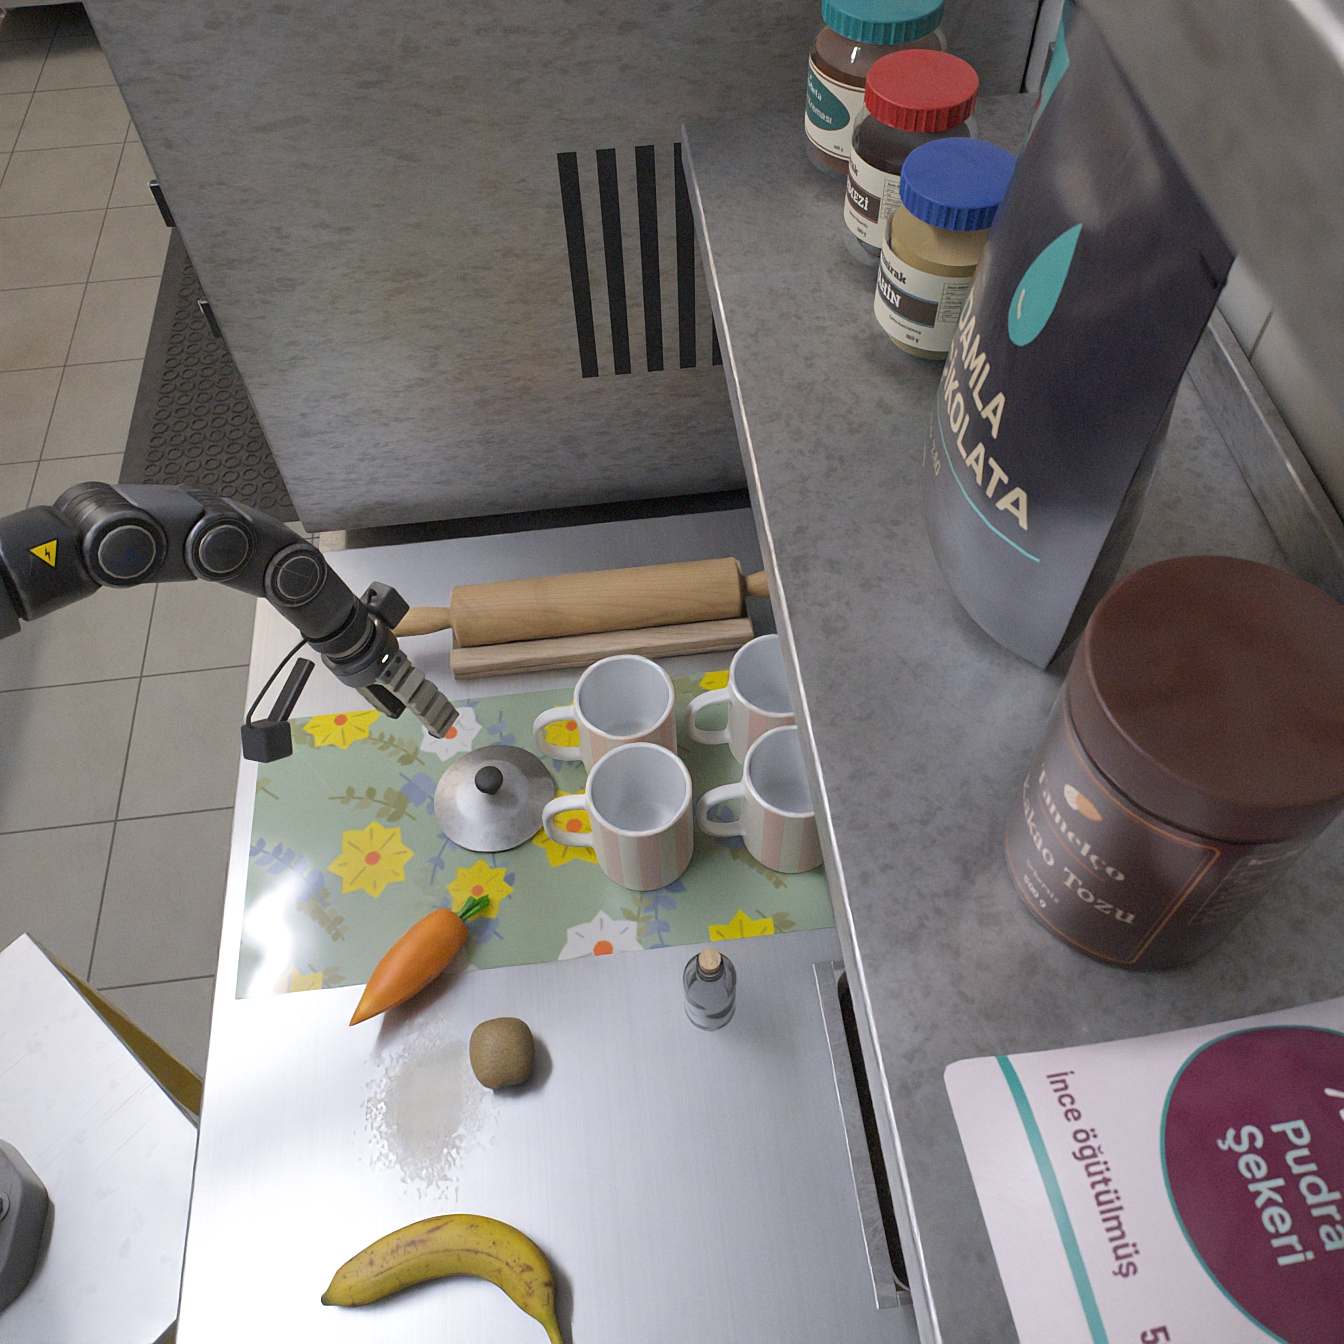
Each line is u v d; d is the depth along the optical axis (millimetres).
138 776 2080
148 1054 1330
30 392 2652
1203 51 150
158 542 668
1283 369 606
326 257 949
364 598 835
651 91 870
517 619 1061
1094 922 457
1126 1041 436
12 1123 1020
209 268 945
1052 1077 423
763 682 1036
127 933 1914
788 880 968
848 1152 811
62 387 2659
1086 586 503
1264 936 485
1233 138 145
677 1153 850
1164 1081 412
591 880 972
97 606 2300
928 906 495
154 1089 1034
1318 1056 416
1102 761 394
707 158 806
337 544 1238
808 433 655
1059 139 459
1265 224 141
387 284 976
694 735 1005
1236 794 365
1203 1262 377
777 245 751
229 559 700
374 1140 859
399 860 985
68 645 2247
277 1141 860
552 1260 812
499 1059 853
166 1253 960
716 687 1077
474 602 1060
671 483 1206
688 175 817
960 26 858
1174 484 627
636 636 1085
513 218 941
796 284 728
